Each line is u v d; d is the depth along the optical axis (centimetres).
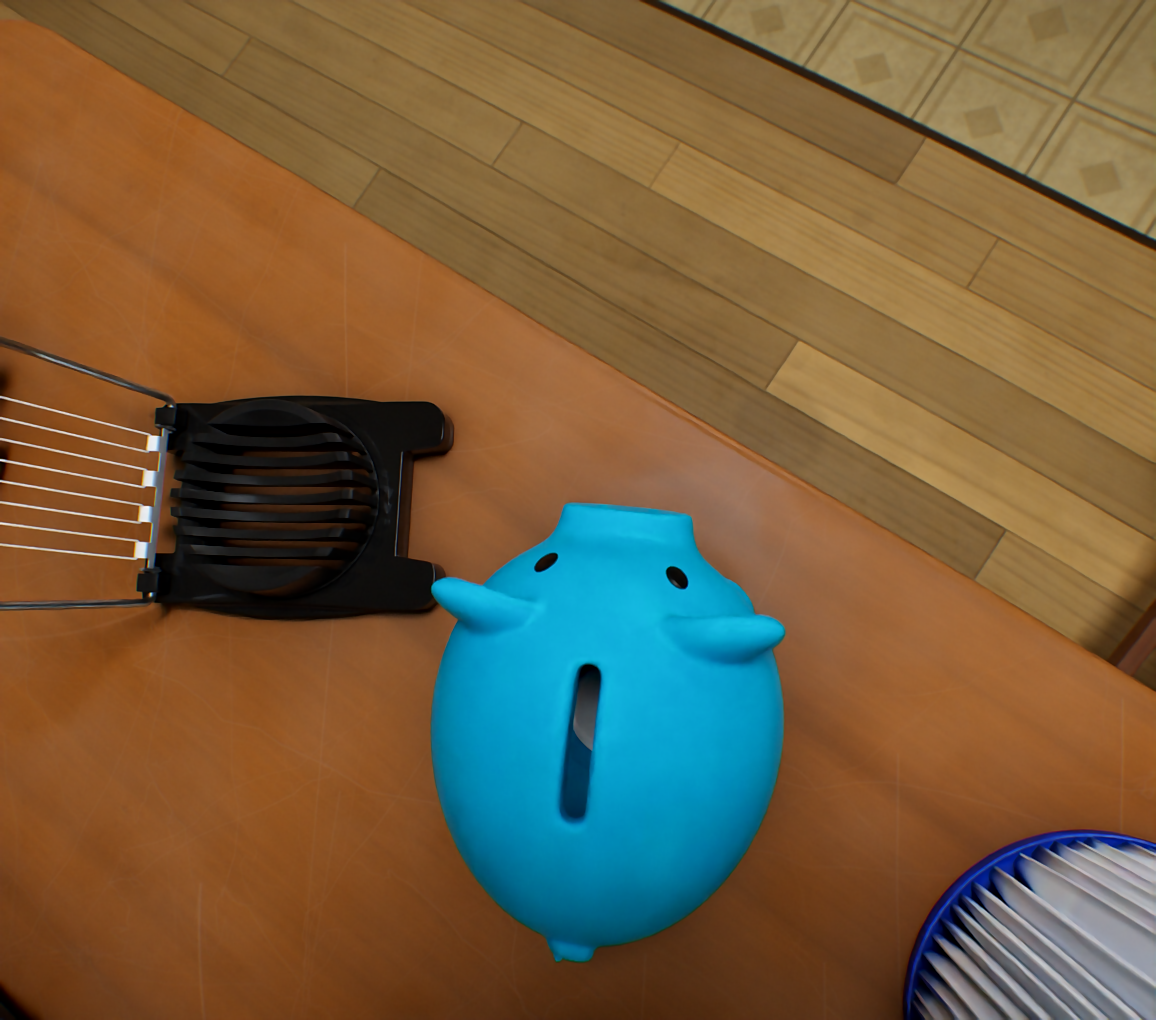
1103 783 23.0
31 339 31.4
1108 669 23.5
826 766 24.3
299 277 29.8
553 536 21.4
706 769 17.1
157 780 27.7
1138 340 90.8
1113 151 94.6
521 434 27.5
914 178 97.9
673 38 106.1
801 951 23.6
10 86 33.6
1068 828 23.0
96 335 30.9
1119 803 22.8
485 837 17.7
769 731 18.6
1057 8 98.4
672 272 101.1
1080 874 19.9
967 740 23.8
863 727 24.3
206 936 26.5
